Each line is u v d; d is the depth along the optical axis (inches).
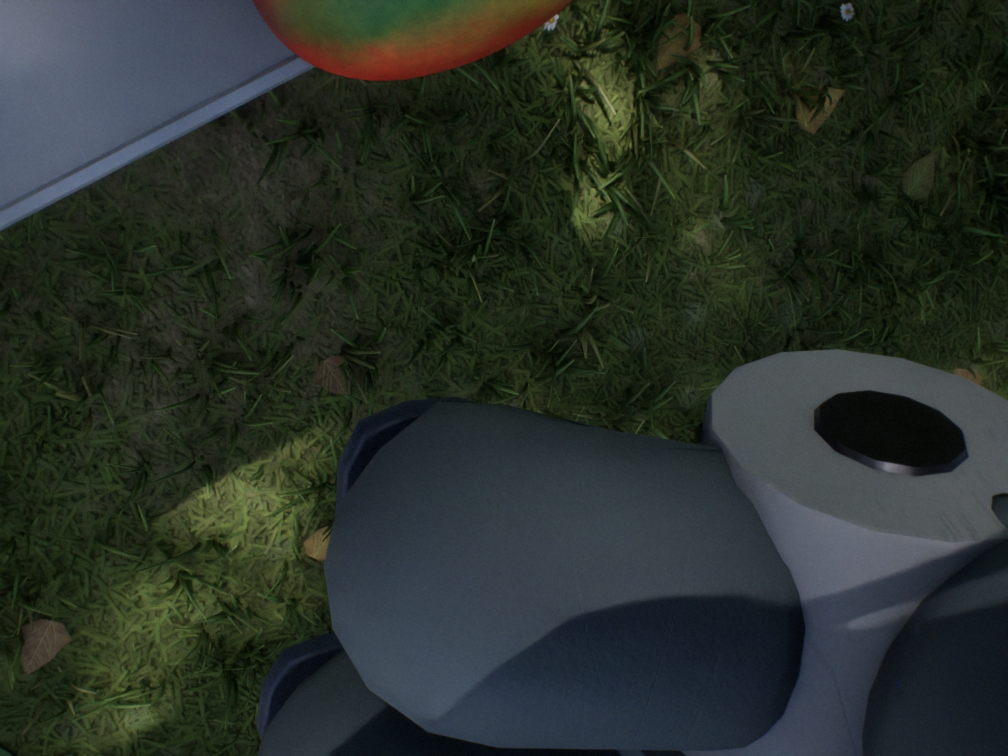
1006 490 3.66
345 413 46.11
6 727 44.67
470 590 3.52
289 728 4.54
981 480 3.69
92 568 44.17
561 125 46.04
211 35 13.24
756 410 3.90
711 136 48.54
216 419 44.31
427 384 47.02
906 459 3.71
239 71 13.45
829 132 50.53
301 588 47.49
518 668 3.55
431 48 11.56
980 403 4.05
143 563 44.83
